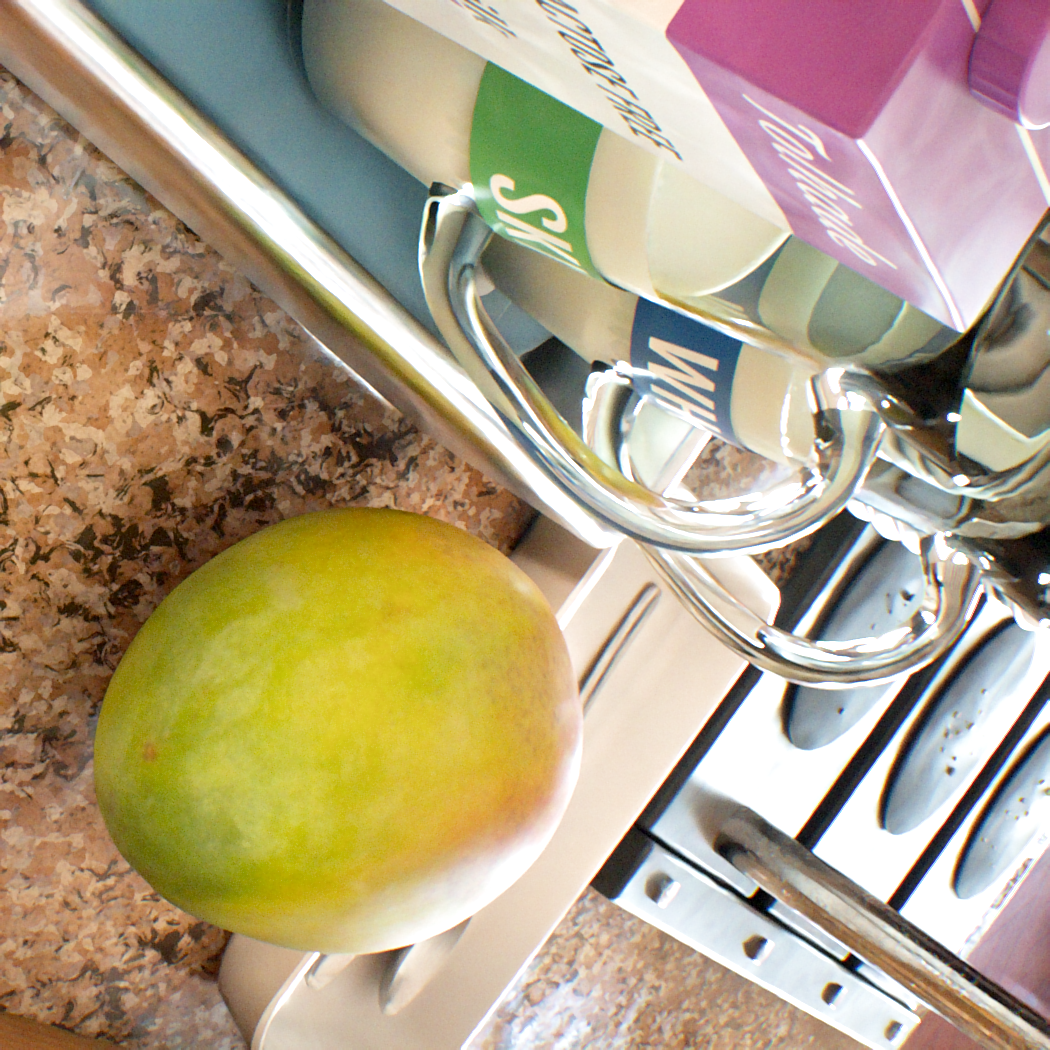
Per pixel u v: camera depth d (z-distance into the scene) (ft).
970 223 1.550
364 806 2.375
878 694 4.005
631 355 2.322
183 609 2.457
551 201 1.962
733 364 2.242
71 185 2.229
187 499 2.573
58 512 2.443
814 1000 4.568
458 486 2.918
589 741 3.428
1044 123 1.462
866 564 3.709
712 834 3.838
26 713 2.569
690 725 3.417
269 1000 2.982
